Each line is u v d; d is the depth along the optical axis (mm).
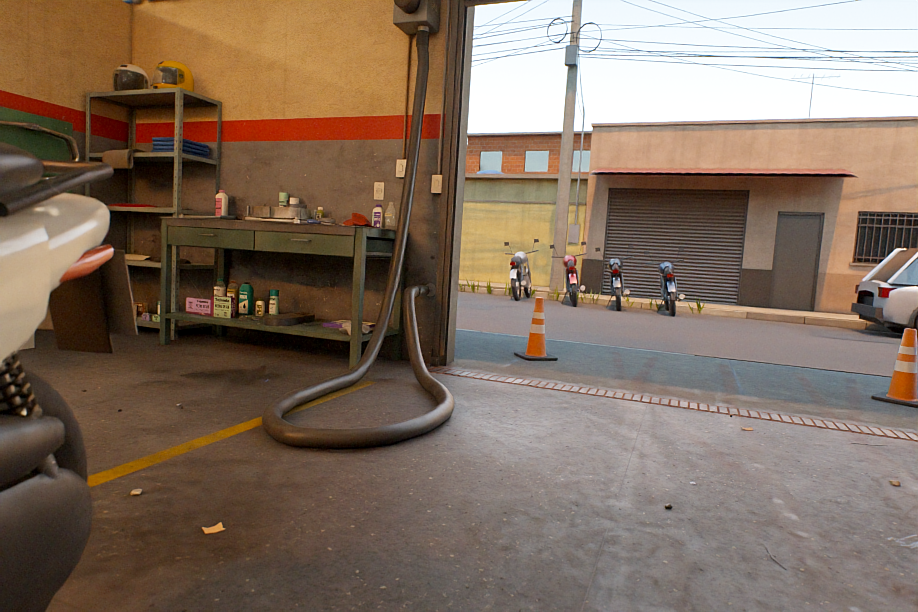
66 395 2670
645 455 2326
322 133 4168
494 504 1782
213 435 2248
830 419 3093
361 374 3234
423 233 3924
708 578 1432
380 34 3960
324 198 4191
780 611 1311
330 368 3607
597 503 1836
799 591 1398
